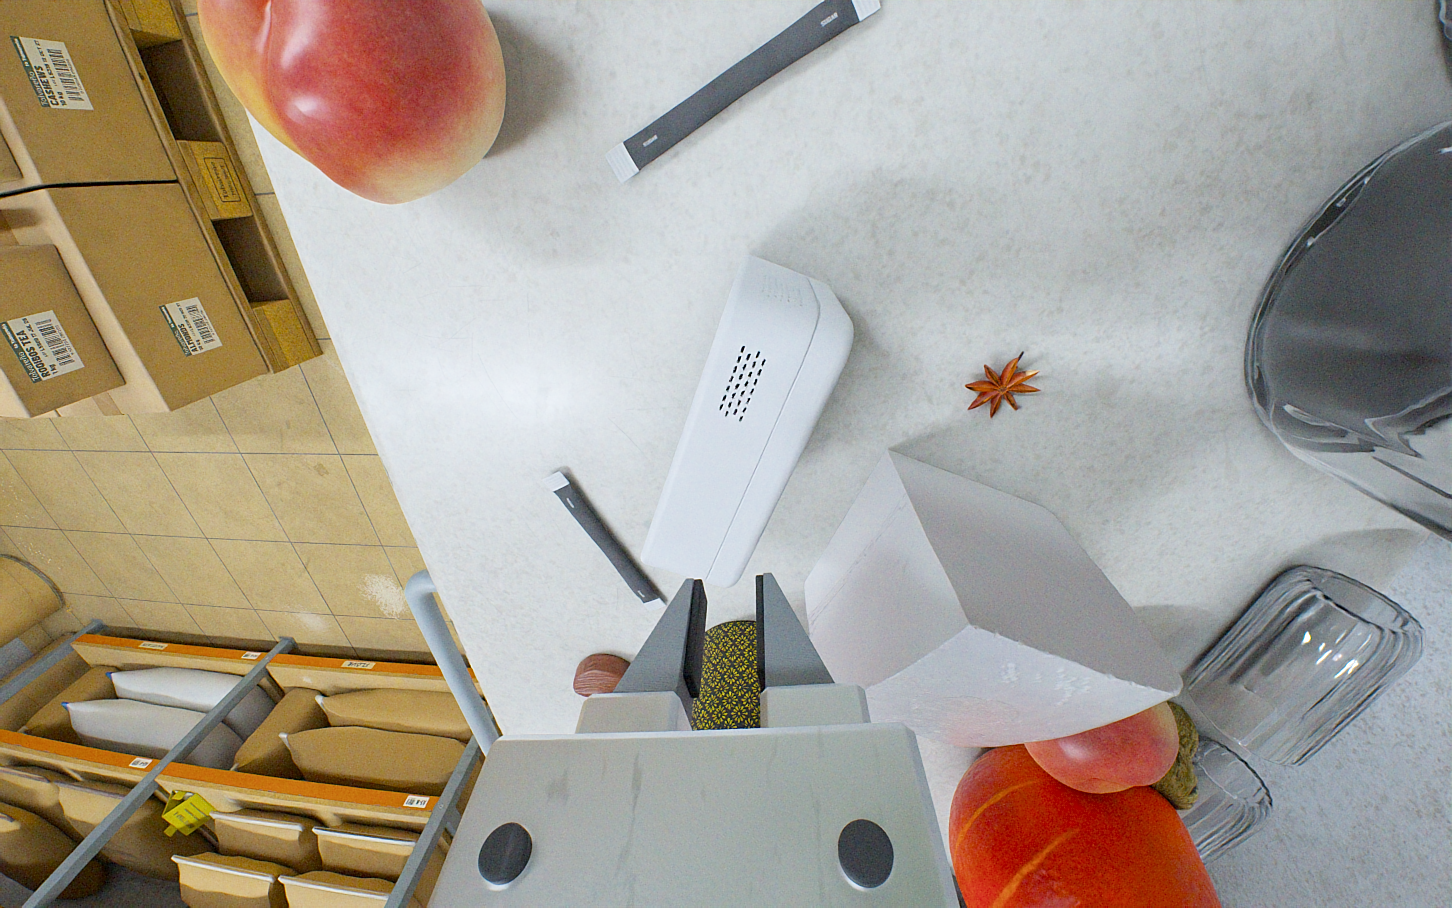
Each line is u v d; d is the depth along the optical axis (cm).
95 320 76.5
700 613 11.4
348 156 13.4
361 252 21.3
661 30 17.0
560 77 17.8
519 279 21.4
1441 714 27.9
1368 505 24.2
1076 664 14.7
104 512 148.8
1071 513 25.5
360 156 13.5
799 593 29.3
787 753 6.1
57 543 158.4
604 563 29.1
